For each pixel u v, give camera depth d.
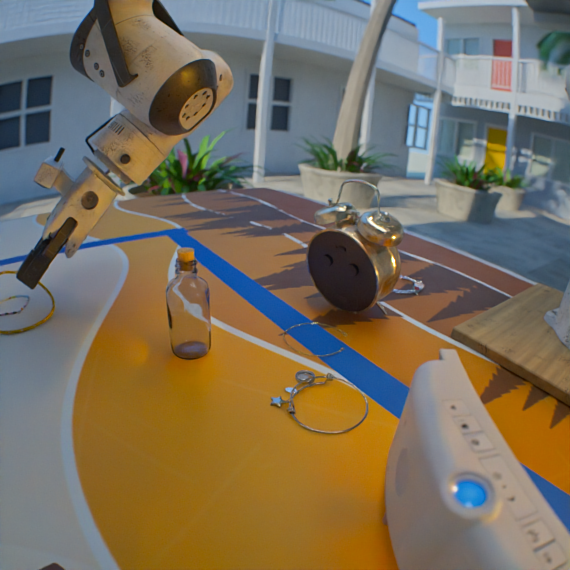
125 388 0.286
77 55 0.266
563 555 0.080
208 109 0.360
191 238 0.675
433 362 0.194
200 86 0.299
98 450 0.220
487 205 5.007
